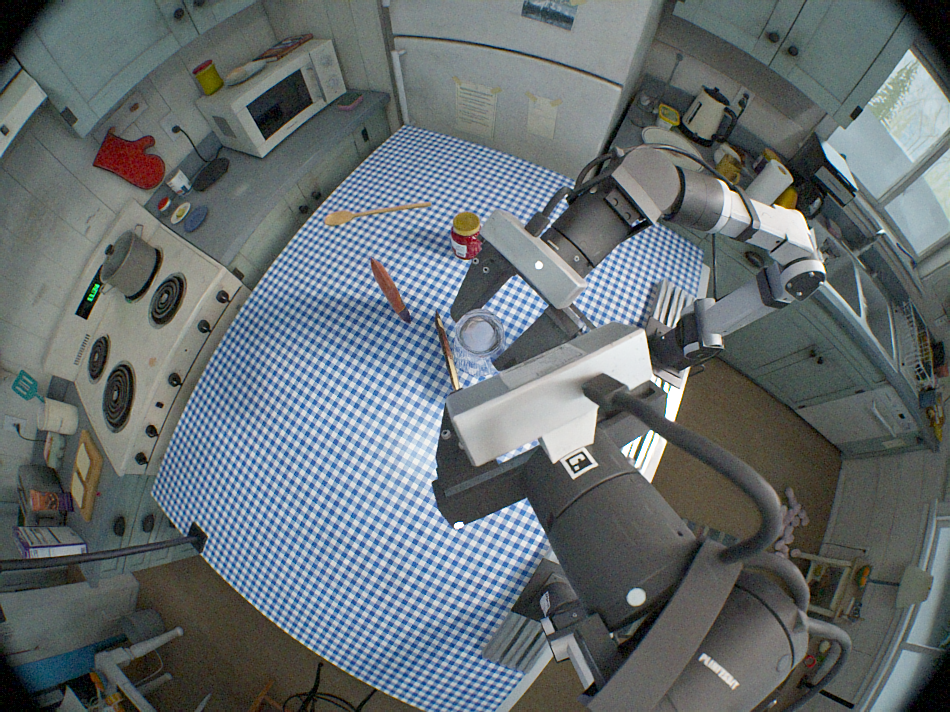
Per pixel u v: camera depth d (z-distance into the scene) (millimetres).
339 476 611
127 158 537
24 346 403
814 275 229
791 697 562
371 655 495
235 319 711
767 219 229
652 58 865
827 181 600
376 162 857
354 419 645
